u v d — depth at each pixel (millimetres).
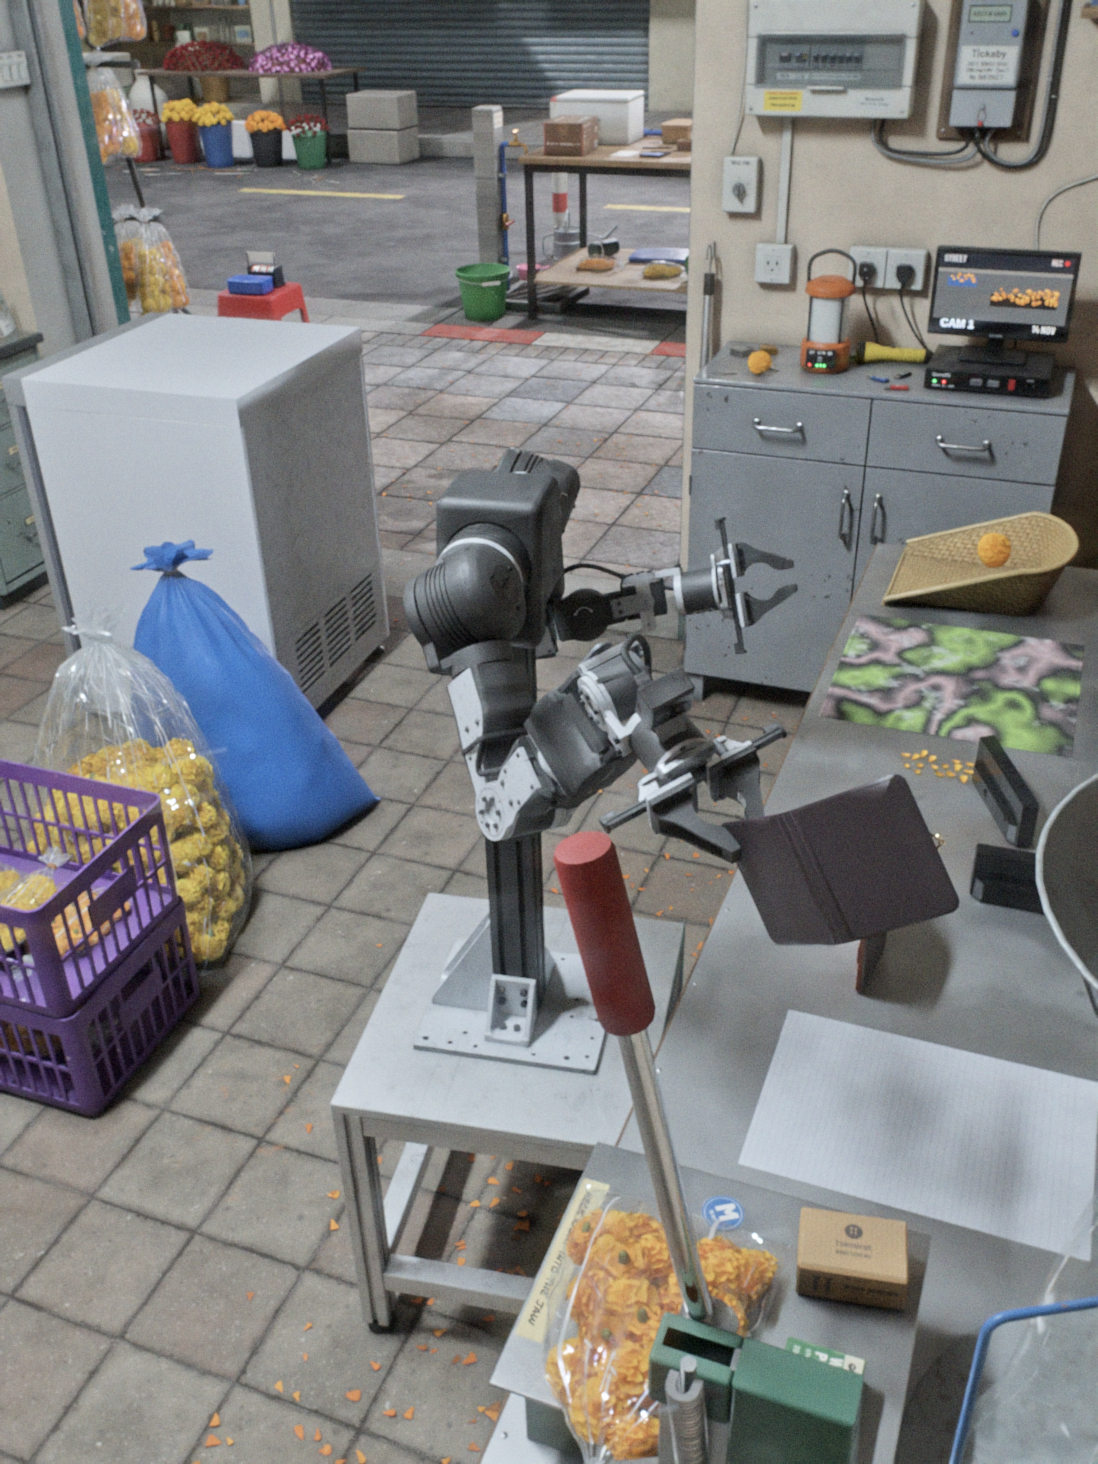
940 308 2987
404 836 3047
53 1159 2273
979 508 2999
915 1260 1021
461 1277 1894
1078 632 2058
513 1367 954
